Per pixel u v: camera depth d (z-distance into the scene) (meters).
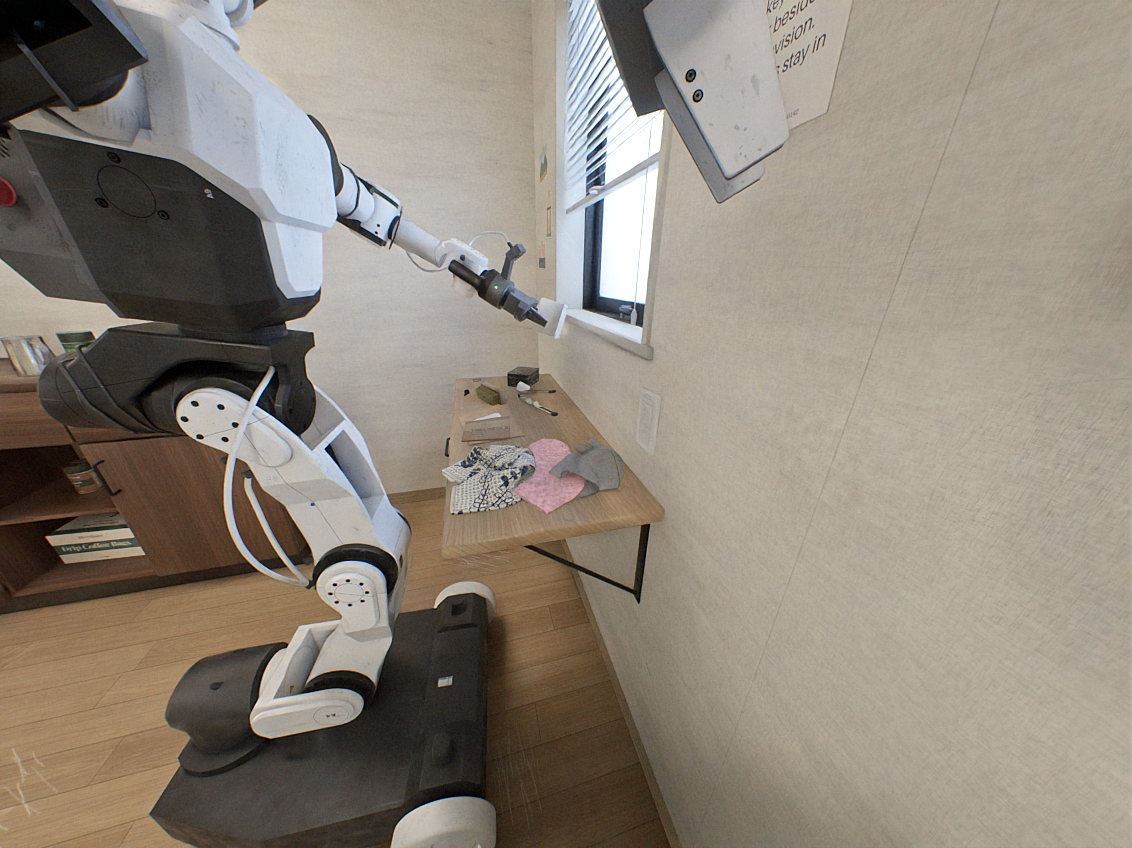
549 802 0.816
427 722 0.797
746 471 0.442
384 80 1.232
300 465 0.533
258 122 0.368
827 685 0.359
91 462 1.083
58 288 0.397
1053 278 0.197
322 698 0.719
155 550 1.233
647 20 0.117
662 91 0.155
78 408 0.467
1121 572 0.185
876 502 0.298
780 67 0.345
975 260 0.227
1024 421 0.213
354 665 0.751
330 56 1.176
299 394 0.560
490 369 1.726
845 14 0.285
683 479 0.583
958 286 0.236
